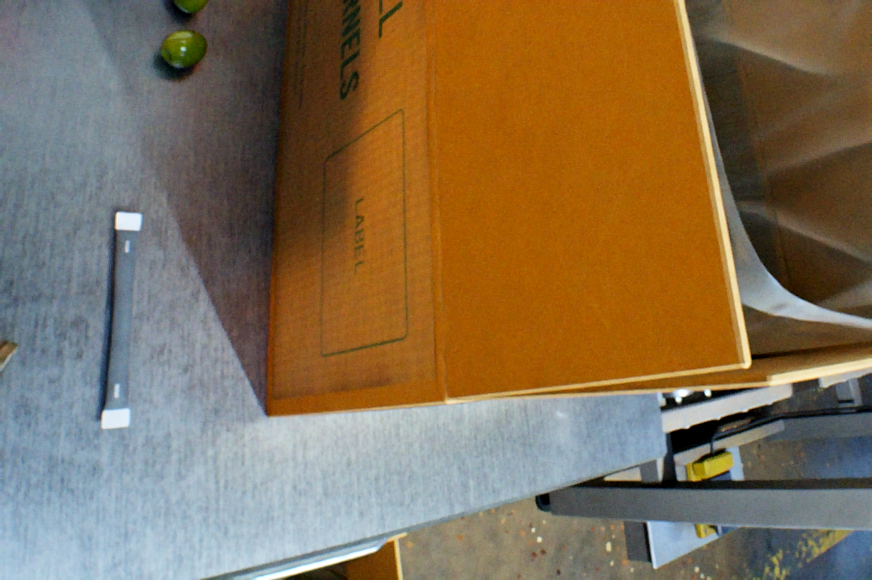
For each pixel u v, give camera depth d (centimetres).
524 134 24.4
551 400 52.0
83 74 36.5
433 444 44.0
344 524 38.2
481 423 47.1
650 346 18.1
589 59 22.2
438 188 28.9
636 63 20.4
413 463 42.5
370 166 33.5
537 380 21.6
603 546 146.3
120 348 32.9
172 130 39.1
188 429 34.4
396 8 34.8
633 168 19.8
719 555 170.6
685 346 17.2
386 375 28.9
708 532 156.1
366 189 33.4
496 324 23.9
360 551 46.4
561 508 132.8
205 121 40.7
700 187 17.7
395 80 33.3
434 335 26.9
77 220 34.0
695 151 18.0
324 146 38.0
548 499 138.9
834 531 210.8
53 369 31.1
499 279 24.2
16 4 35.1
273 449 37.0
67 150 34.8
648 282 18.6
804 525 98.1
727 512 107.4
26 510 28.4
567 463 51.0
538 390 21.6
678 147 18.5
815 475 213.7
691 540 154.0
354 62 37.2
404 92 32.4
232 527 34.1
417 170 30.2
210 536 33.3
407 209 30.2
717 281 16.8
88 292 33.3
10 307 30.7
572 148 22.1
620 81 20.8
